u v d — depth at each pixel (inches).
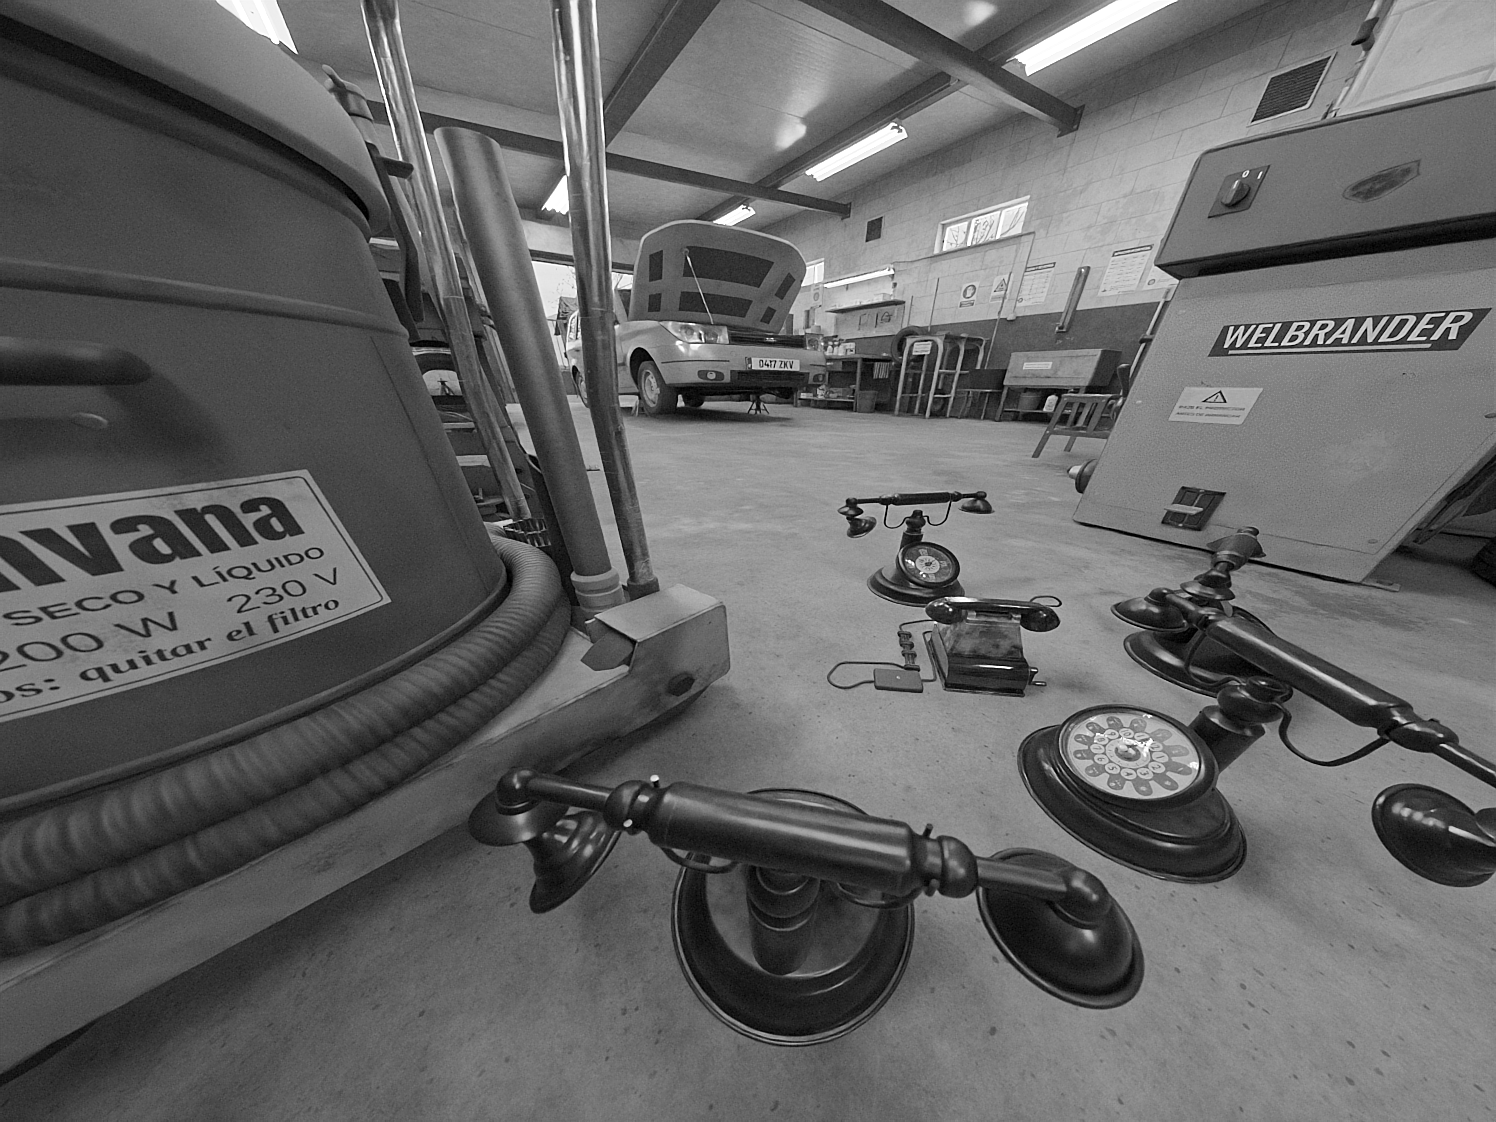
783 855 6.74
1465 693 21.35
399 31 14.84
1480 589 32.72
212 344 7.39
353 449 9.67
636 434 120.18
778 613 27.83
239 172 7.52
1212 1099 9.02
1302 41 107.88
